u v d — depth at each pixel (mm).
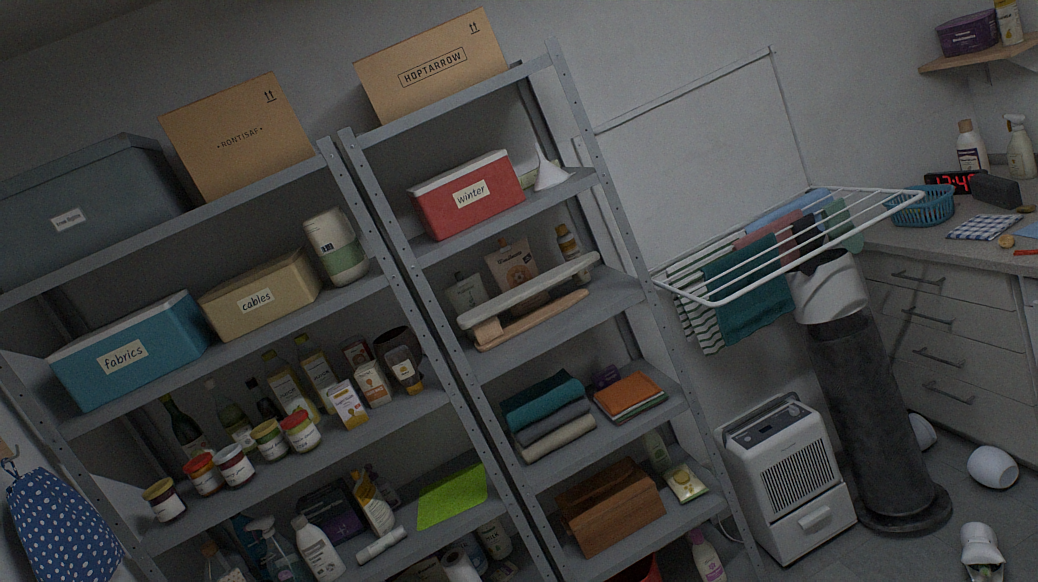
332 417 1883
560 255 2155
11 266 1433
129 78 1744
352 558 1859
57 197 1439
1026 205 2051
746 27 2180
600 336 2247
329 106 1887
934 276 2144
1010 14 2060
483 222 1703
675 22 2112
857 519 2348
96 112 1739
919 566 2078
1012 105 2336
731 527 2528
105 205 1469
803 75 2268
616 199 1726
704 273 1973
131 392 1548
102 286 1818
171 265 1854
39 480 1338
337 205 1770
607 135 2122
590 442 1902
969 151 2368
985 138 2497
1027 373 1982
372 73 1589
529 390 2002
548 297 2056
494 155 1704
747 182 2287
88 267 1435
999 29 2107
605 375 2141
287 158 1548
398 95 1611
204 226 1858
